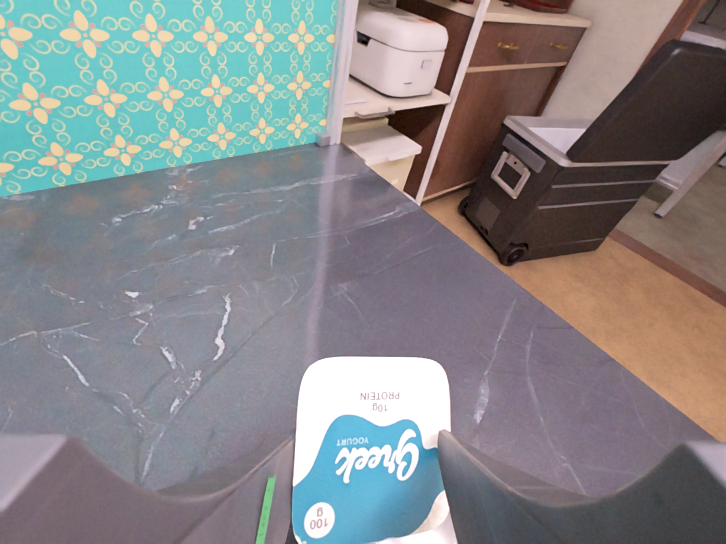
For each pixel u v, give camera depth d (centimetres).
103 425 24.4
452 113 144.3
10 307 29.5
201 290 34.0
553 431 29.8
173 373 27.8
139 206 41.1
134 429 24.6
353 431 12.8
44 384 25.7
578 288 155.4
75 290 31.7
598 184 138.8
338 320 34.2
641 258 181.6
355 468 12.5
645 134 119.1
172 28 38.4
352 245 42.6
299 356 30.8
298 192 48.7
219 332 31.1
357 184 52.8
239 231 41.0
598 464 28.4
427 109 149.3
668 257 186.8
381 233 45.2
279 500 10.5
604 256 177.1
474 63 132.8
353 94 116.0
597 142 115.0
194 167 48.7
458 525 10.9
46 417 24.2
